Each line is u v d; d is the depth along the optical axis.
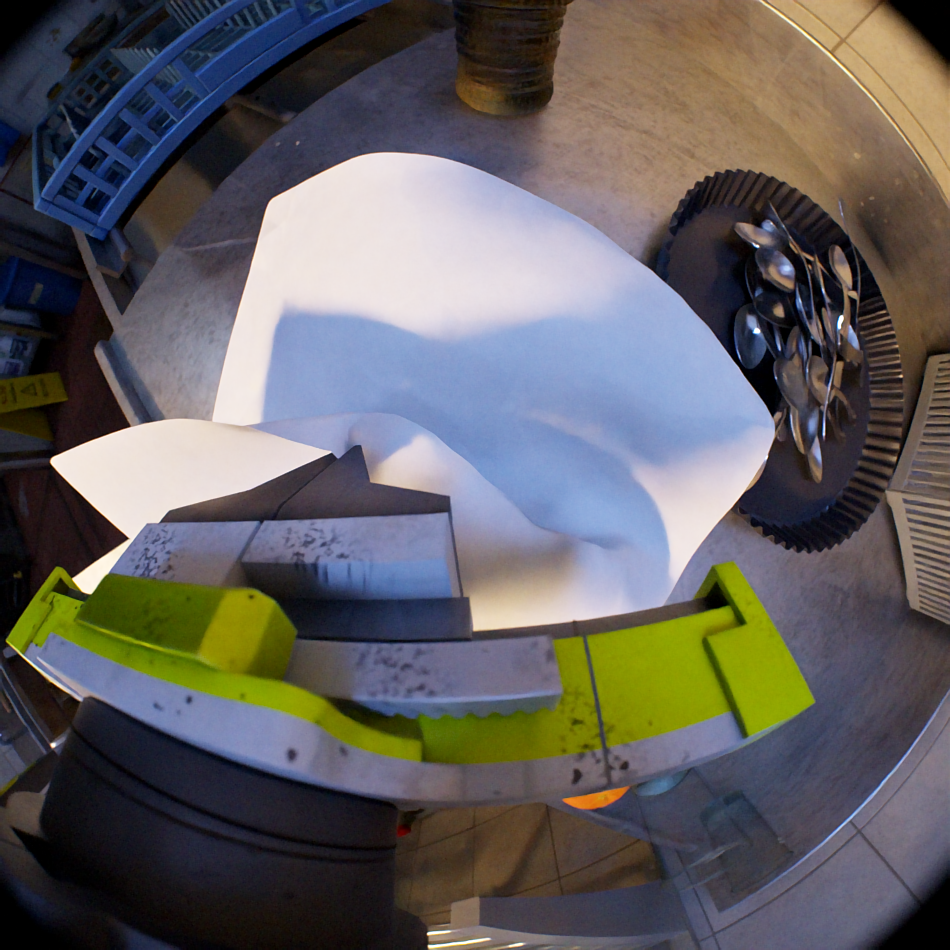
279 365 0.164
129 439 0.091
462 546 0.142
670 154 0.174
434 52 0.168
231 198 0.184
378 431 0.129
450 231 0.116
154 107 0.119
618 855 0.290
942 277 0.102
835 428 0.168
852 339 0.153
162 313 0.192
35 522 1.152
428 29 0.260
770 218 0.156
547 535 0.135
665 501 0.173
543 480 0.188
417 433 0.134
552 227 0.124
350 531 0.058
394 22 0.258
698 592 0.060
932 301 0.131
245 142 0.289
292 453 0.127
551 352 0.125
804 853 0.107
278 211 0.162
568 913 0.128
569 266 0.118
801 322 0.156
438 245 0.116
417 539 0.056
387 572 0.054
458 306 0.120
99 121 0.084
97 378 1.064
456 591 0.066
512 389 0.140
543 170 0.179
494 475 0.187
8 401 0.717
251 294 0.179
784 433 0.186
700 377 0.120
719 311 0.183
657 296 0.120
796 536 0.178
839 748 0.177
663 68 0.161
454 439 0.172
